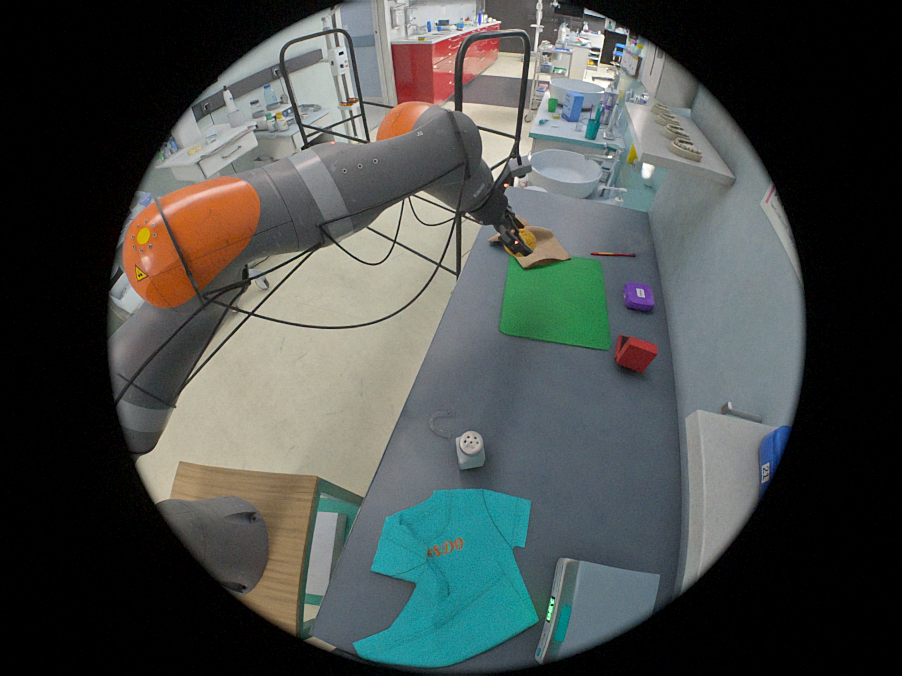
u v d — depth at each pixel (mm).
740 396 433
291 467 1267
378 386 1505
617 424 601
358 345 1651
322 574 841
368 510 512
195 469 668
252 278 356
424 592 424
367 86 4056
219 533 482
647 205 1076
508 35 962
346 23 3355
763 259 432
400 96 3687
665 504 505
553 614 386
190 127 1298
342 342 1664
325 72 2446
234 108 1356
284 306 1826
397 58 3310
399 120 424
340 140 2966
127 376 284
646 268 880
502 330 742
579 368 680
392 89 3574
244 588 516
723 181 547
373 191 397
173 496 620
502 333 739
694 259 676
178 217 273
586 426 600
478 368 682
